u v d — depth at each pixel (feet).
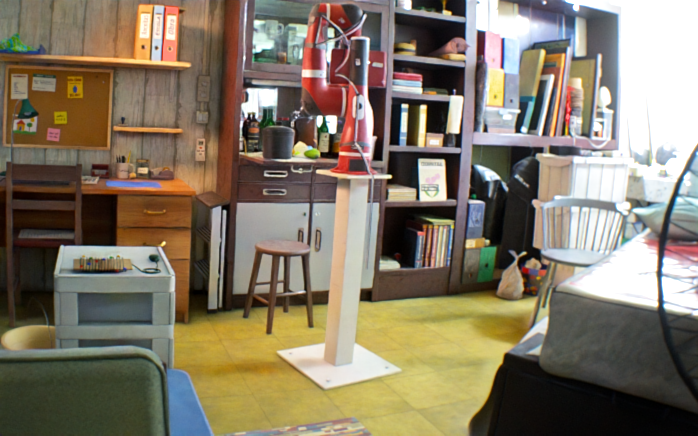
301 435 6.149
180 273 9.704
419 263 11.699
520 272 12.577
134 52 11.150
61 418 1.901
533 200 12.079
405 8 11.286
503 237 12.059
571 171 11.043
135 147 11.331
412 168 12.216
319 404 6.969
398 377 7.788
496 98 11.956
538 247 11.899
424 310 10.895
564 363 4.372
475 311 10.767
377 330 9.777
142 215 9.492
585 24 14.098
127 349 2.154
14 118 10.365
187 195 9.645
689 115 13.387
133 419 1.991
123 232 9.425
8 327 8.882
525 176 12.046
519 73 13.305
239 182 10.581
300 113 9.445
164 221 9.590
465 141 11.785
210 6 11.558
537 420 4.655
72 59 9.990
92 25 10.990
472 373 7.820
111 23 11.081
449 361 8.317
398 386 7.485
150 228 9.536
